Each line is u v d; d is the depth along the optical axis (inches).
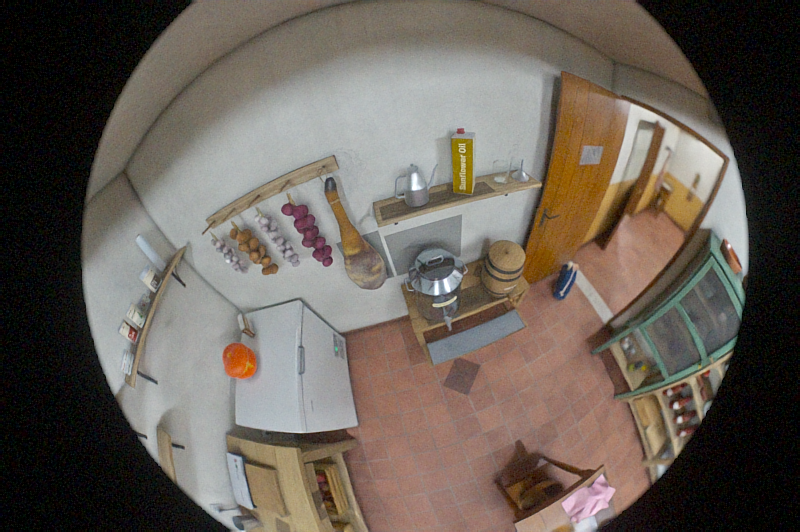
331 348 56.67
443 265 39.33
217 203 25.67
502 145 35.77
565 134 29.76
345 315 63.58
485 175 39.93
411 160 34.01
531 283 76.11
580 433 30.85
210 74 10.43
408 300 54.52
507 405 47.02
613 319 50.23
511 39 19.11
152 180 13.71
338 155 29.54
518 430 39.88
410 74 22.94
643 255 69.59
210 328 32.05
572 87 21.83
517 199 47.92
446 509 23.48
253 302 46.94
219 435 16.57
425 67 22.46
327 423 34.06
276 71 16.19
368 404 53.69
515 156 38.34
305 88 20.01
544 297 71.48
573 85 21.47
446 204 33.72
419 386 57.02
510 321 56.63
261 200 28.95
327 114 24.17
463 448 39.64
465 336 56.19
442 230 48.48
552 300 69.63
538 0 8.42
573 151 33.23
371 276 43.78
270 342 39.31
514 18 15.52
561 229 53.94
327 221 37.75
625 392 29.58
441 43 19.62
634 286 60.20
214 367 27.79
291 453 19.69
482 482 29.36
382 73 21.91
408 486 31.47
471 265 59.75
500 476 29.55
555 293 68.41
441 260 40.27
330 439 43.86
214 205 25.57
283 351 37.59
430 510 23.75
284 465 17.26
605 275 70.04
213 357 29.02
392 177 35.43
